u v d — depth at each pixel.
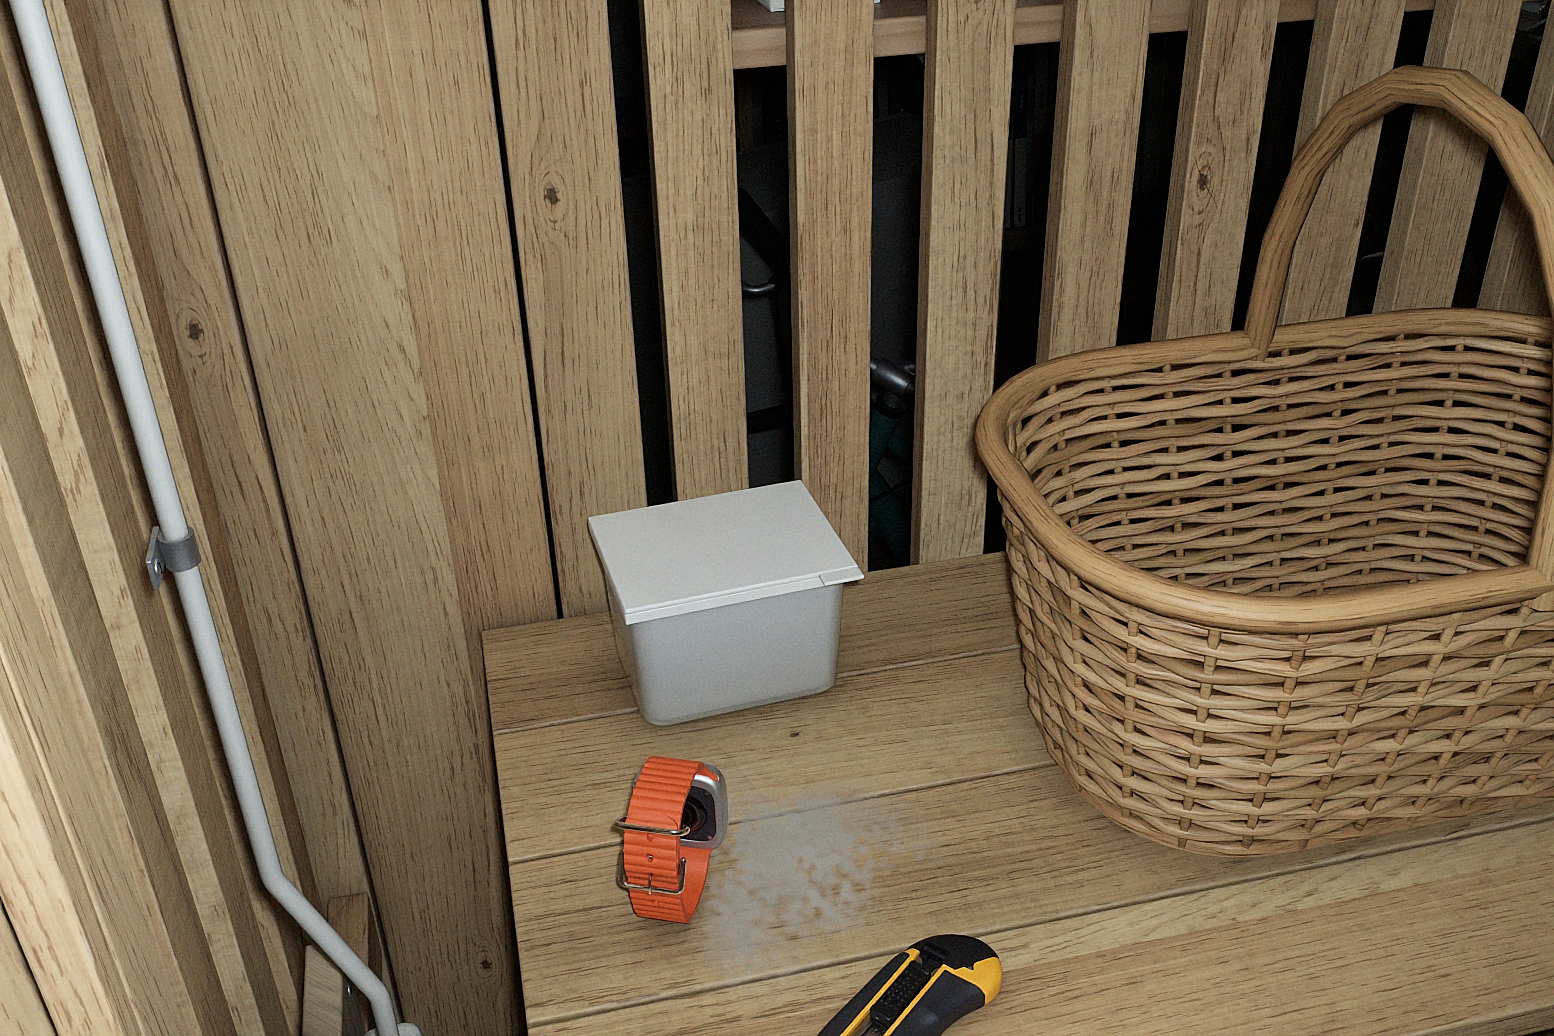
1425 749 0.715
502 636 0.919
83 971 0.344
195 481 0.760
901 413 1.890
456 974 1.081
